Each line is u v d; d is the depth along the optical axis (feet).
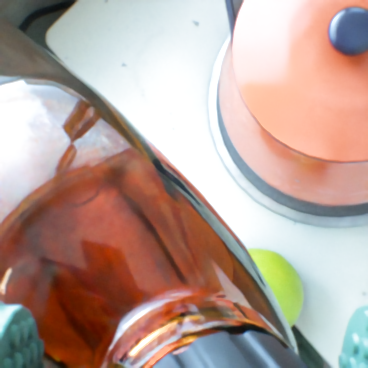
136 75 1.650
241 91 1.105
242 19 1.110
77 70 1.681
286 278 1.385
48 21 1.902
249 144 1.291
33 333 0.290
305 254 1.542
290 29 1.071
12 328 0.258
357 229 1.523
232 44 1.115
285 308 1.372
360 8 0.982
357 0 1.052
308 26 1.064
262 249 1.435
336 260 1.527
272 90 1.082
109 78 1.663
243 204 1.577
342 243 1.527
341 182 1.221
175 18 1.640
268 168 1.308
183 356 0.270
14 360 0.261
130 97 1.649
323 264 1.532
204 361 0.261
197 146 1.608
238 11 1.160
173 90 1.629
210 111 1.593
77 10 1.691
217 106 1.579
